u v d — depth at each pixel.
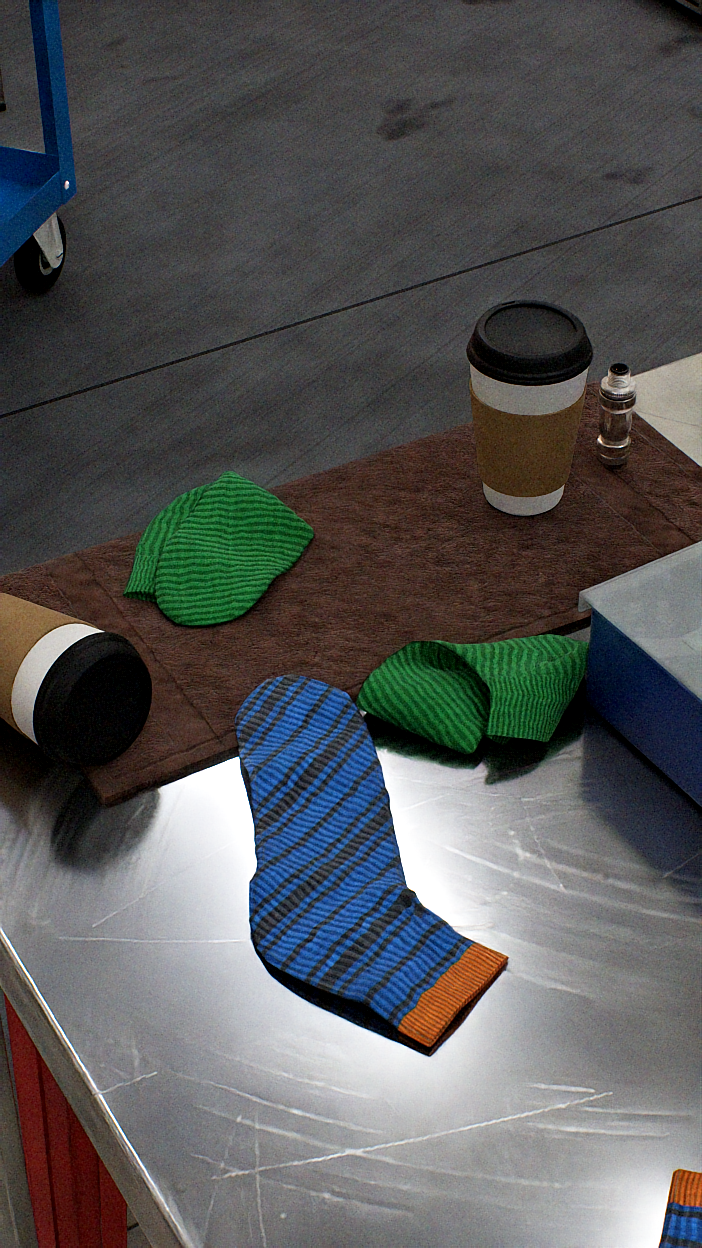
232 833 1.023
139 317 2.836
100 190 3.108
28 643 1.033
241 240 2.991
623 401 1.208
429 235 2.995
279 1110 0.898
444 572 1.171
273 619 1.141
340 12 3.574
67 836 1.023
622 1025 0.931
